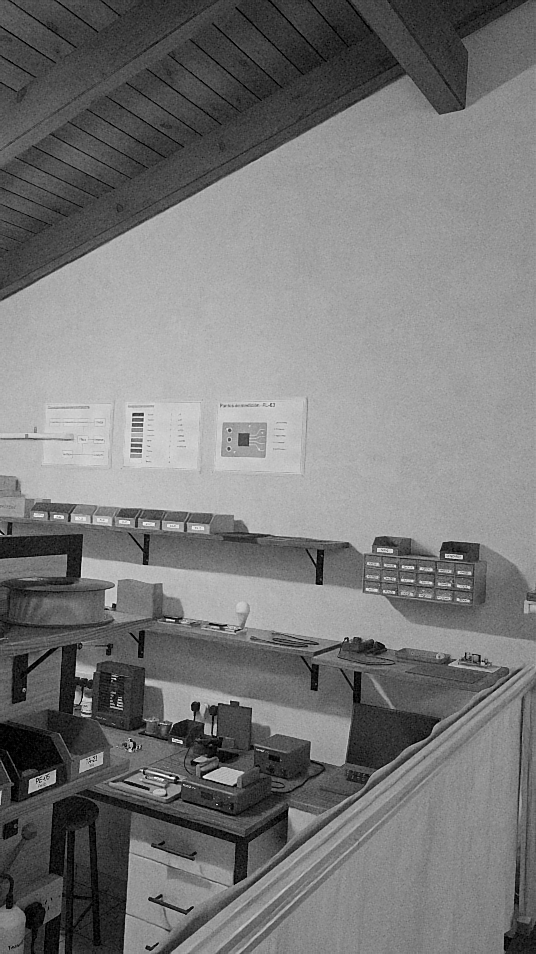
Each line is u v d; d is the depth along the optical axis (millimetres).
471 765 1540
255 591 3315
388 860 1134
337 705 3112
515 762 1838
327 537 3158
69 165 3402
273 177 3343
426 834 1260
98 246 3815
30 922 1523
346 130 3182
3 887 1523
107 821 3661
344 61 3079
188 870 2654
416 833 1233
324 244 3212
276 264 3320
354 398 3122
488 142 2896
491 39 2906
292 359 3266
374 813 962
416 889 1234
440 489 2936
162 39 2593
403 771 1106
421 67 2672
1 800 1287
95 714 3481
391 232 3070
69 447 3860
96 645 3568
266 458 3307
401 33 2485
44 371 3965
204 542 3451
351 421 3124
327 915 959
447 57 2759
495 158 2882
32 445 3989
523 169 2831
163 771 2908
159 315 3618
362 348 3112
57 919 1644
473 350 2894
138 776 2879
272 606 3272
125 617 1508
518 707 1845
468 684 2514
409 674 2611
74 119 3124
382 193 3094
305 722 3178
